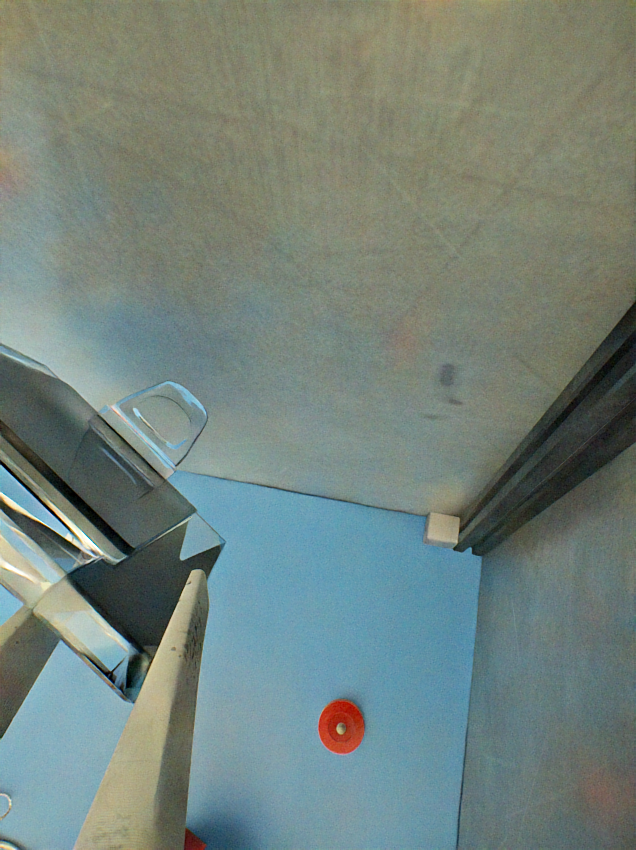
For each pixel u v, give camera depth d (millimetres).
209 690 500
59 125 186
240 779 471
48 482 150
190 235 224
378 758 472
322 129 166
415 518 554
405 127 160
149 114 174
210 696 498
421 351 269
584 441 257
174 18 145
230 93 161
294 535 553
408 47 139
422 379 295
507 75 141
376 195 185
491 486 406
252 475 546
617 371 210
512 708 363
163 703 94
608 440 254
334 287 237
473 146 161
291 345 290
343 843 450
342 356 290
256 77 155
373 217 195
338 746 458
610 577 252
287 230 210
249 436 439
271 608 526
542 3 125
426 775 466
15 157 204
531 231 186
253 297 256
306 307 255
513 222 184
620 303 209
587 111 145
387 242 205
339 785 466
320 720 467
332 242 211
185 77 160
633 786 205
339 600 526
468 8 128
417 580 530
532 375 269
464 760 470
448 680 494
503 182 170
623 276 196
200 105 167
